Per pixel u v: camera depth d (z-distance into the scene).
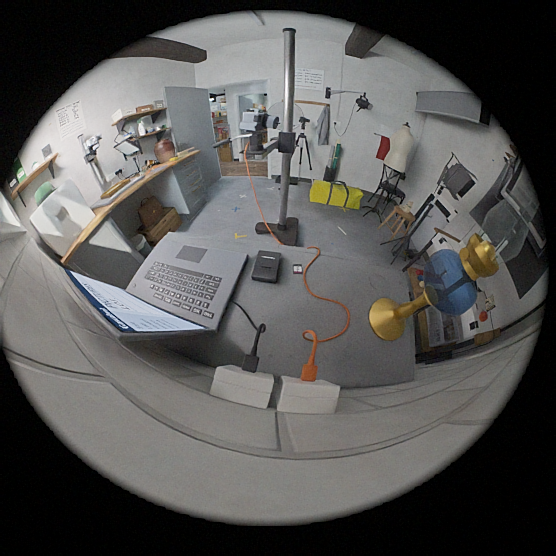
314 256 0.433
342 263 0.419
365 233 1.760
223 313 0.325
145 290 0.348
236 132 2.826
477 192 0.460
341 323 0.319
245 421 0.073
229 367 0.151
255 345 0.171
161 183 1.391
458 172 0.379
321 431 0.062
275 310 0.343
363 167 2.020
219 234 1.731
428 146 0.975
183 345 0.288
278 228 1.555
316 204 2.116
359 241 1.668
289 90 0.467
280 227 1.530
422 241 1.506
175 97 0.823
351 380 0.239
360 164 1.993
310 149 2.027
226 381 0.124
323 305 0.347
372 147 1.642
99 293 0.161
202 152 1.958
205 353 0.282
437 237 0.752
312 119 1.540
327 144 1.812
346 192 1.880
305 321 0.326
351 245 1.625
